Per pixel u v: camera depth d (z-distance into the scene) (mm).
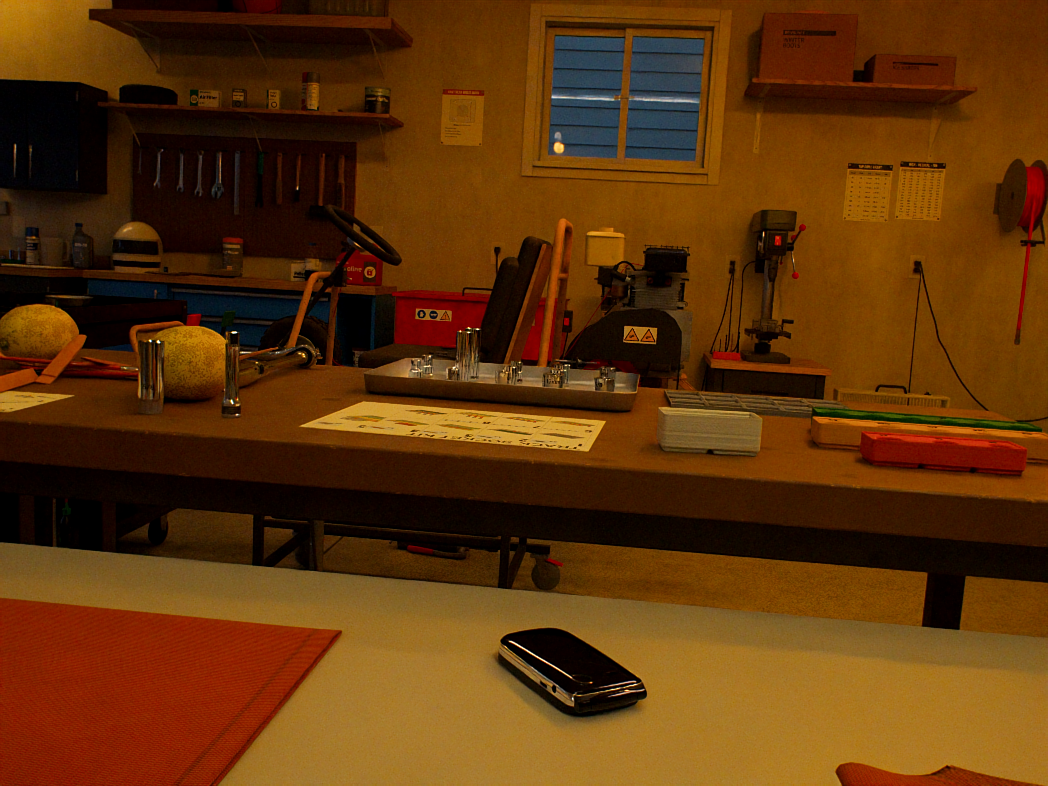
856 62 4835
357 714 542
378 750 504
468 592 753
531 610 722
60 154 5051
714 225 5004
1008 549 764
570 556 3633
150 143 5255
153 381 867
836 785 495
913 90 4527
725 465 788
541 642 616
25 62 5304
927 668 654
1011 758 534
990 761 529
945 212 4872
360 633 659
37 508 2695
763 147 4932
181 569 768
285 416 902
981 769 520
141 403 870
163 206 5289
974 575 770
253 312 4924
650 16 4904
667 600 3206
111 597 699
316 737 514
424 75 5076
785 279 4997
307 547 3315
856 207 4914
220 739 495
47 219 5397
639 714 562
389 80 5099
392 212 5180
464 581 3280
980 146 4817
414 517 815
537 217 5098
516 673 601
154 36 5141
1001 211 4763
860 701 596
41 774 454
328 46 5113
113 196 5339
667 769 501
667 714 564
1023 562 764
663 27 4972
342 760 492
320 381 1162
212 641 620
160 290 4939
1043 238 4505
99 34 5240
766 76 4580
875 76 4508
